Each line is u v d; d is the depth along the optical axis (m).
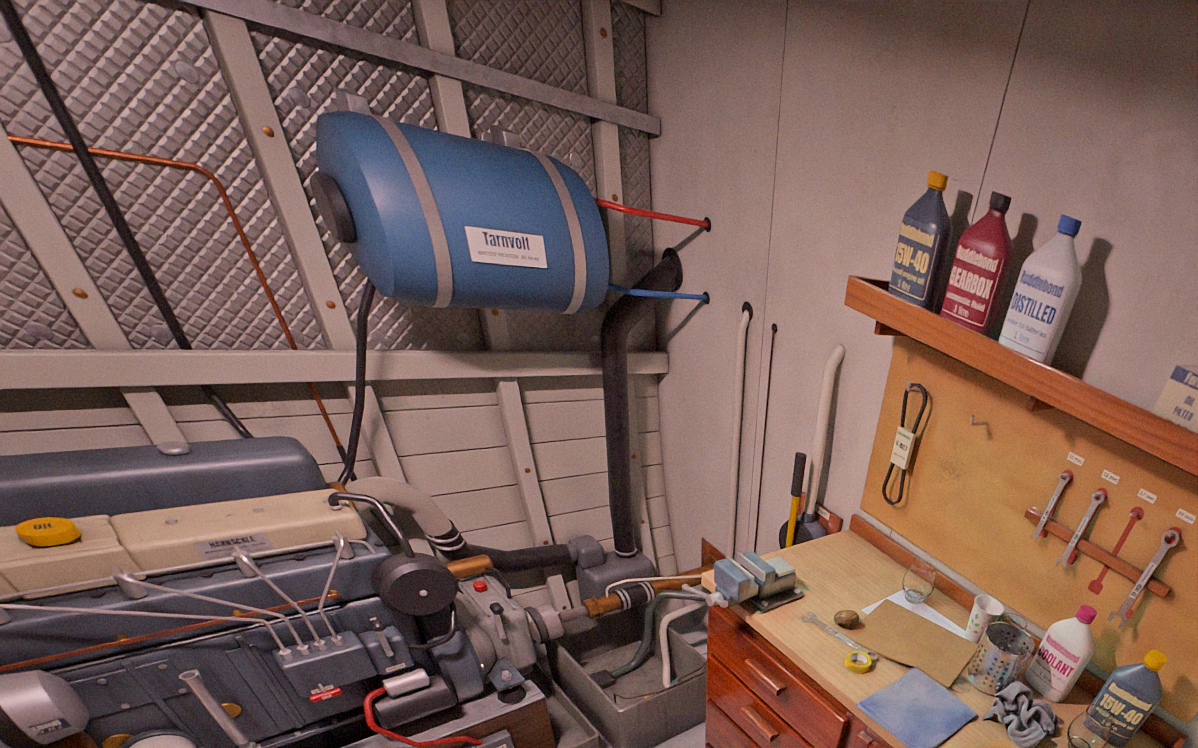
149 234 1.141
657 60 1.524
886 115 1.204
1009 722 1.229
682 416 2.076
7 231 1.033
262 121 1.136
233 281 1.250
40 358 1.093
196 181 1.145
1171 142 0.933
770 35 1.297
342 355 1.393
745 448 1.921
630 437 2.078
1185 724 1.312
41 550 1.012
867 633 1.370
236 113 1.134
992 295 1.106
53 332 1.125
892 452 1.475
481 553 1.816
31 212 1.016
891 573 1.609
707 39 1.403
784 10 1.254
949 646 1.415
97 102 1.025
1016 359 1.044
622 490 2.044
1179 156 0.934
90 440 1.235
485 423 1.760
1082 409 1.005
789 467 1.820
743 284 1.641
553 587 2.117
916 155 1.197
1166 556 1.179
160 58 1.044
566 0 1.373
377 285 1.246
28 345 1.114
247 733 1.326
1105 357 1.119
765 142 1.413
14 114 0.978
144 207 1.120
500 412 1.771
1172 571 1.183
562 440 1.962
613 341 1.757
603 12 1.399
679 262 1.764
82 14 0.972
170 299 1.204
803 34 1.248
